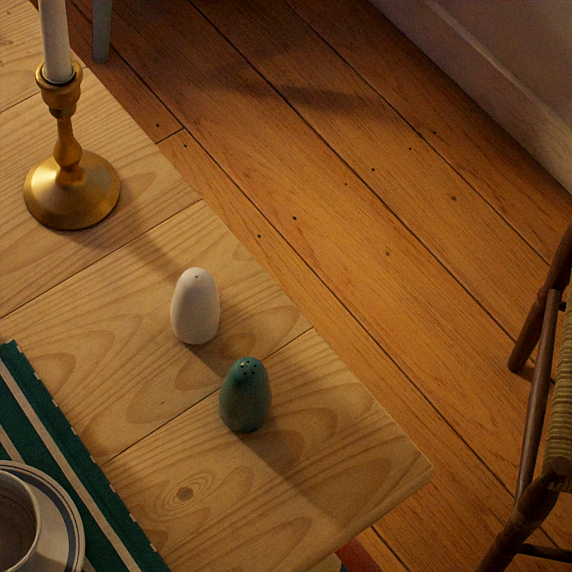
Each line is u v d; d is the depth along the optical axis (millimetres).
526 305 1990
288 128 2165
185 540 981
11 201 1148
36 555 959
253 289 1106
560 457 1350
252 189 2094
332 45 2271
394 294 1994
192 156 2126
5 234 1129
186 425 1034
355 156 2137
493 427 1874
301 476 1013
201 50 2253
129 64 2232
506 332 1967
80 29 2272
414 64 2253
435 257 2039
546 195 2107
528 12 1985
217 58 2244
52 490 980
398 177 2116
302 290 1992
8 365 1056
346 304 1981
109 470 1011
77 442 1020
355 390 1056
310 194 2092
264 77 2227
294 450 1025
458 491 1817
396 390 1903
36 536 905
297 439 1031
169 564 970
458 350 1943
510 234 2062
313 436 1033
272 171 2115
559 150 2072
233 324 1087
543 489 1378
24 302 1092
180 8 2307
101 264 1115
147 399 1046
